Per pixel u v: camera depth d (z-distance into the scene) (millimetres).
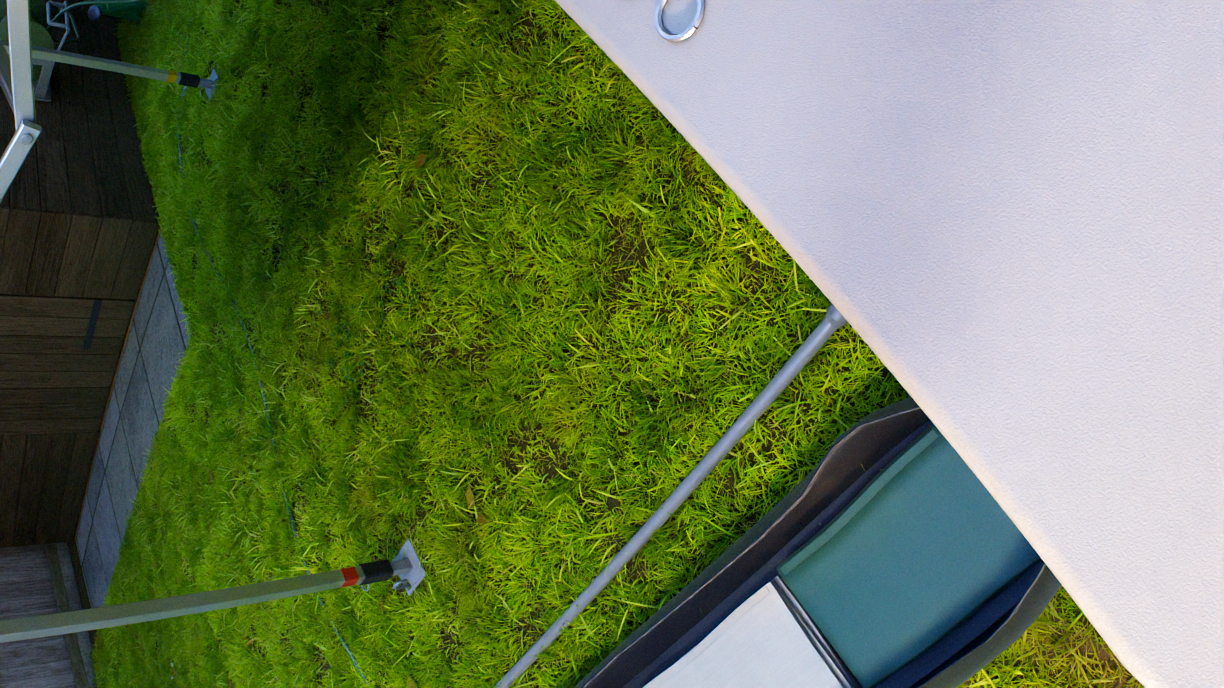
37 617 1198
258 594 1514
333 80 2118
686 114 400
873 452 1070
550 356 1517
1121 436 265
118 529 3504
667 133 1324
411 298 1796
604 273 1417
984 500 942
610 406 1414
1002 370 296
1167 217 255
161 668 3026
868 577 1037
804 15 356
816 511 1137
